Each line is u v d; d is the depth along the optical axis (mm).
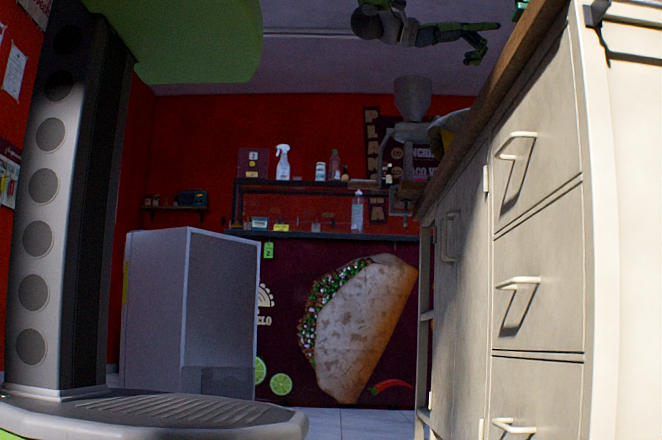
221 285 2932
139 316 2897
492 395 1093
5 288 3362
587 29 710
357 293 3809
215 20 1177
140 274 2935
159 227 6092
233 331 2971
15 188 3432
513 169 1022
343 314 3788
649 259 679
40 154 1088
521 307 946
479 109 1176
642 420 649
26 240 1062
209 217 6070
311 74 5753
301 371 3732
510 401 967
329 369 3734
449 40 1304
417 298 3802
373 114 6109
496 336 1095
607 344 649
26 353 1028
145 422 899
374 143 6061
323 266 3837
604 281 660
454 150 1445
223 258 2955
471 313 1307
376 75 5722
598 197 676
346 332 3769
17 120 3421
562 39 771
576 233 726
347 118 6132
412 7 4444
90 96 1133
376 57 5339
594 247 668
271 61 5485
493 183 1169
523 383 907
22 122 3490
